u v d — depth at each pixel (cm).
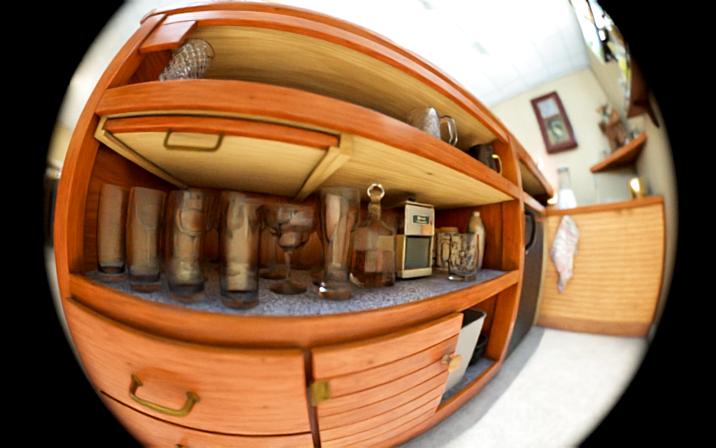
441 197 62.9
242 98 17.8
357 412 18.6
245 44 26.4
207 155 26.0
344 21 26.6
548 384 26.6
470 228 61.5
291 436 13.6
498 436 16.9
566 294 61.7
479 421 25.9
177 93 13.4
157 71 17.7
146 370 7.0
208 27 17.7
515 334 54.0
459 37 94.6
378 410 20.1
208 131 18.5
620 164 44.1
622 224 32.5
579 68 54.8
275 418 13.6
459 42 99.8
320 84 44.6
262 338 16.9
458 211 80.4
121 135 11.6
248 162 30.9
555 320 62.9
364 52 29.9
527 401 24.8
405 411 22.4
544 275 78.7
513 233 53.7
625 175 41.0
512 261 52.5
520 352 55.1
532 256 61.6
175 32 11.3
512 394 31.7
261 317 18.2
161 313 11.6
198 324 13.7
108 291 7.5
